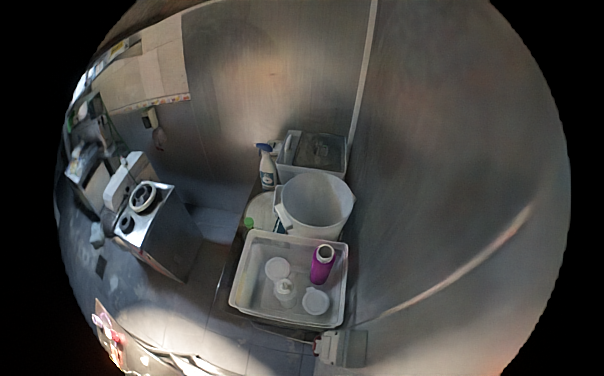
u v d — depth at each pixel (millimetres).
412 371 164
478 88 139
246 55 897
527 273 66
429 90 263
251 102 1127
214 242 1809
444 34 180
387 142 497
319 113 1142
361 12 662
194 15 655
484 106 135
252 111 1174
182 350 1062
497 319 80
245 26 761
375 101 665
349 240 872
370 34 720
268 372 1097
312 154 1089
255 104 1136
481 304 110
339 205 829
